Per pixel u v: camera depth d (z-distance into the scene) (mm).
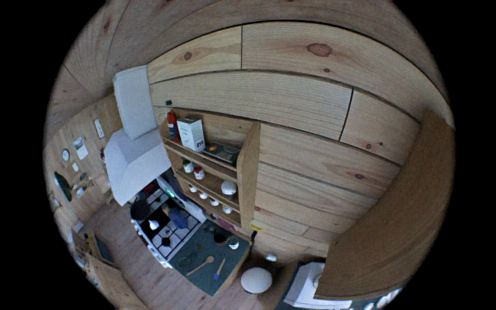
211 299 797
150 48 254
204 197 674
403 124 143
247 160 337
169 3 71
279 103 297
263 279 791
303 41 192
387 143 191
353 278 147
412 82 80
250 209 527
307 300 309
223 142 461
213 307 685
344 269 221
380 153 212
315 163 327
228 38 256
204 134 492
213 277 609
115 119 674
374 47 111
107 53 107
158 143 530
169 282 865
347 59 166
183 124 406
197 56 325
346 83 196
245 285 742
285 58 233
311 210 420
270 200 501
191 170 604
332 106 237
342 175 299
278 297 513
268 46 232
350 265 208
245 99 335
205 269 663
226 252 811
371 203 275
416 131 117
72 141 690
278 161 386
